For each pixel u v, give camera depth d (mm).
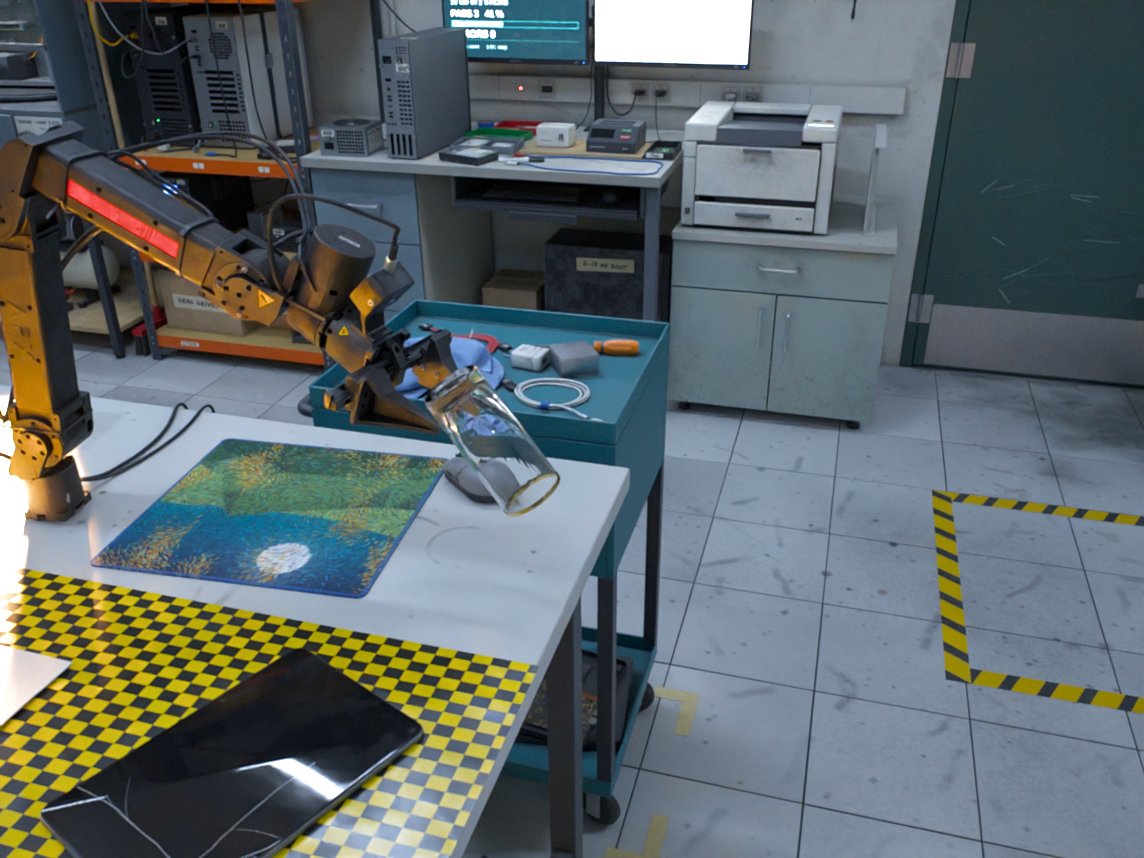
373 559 1057
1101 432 3004
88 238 1106
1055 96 2960
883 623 2204
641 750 1874
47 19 3089
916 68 3033
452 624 961
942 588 2315
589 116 3381
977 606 2254
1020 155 3057
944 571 2375
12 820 755
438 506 1156
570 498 1168
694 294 2946
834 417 2995
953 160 3117
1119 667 2067
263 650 929
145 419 1367
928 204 3197
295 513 1141
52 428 1076
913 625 2196
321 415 1441
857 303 2821
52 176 942
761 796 1773
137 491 1193
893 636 2163
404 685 884
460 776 789
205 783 775
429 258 3109
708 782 1804
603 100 3262
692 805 1757
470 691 876
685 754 1864
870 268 2766
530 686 892
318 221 3093
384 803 766
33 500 1122
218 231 979
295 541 1089
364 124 2985
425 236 3060
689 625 2204
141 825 740
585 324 1673
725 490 2723
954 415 3116
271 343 3448
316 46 3545
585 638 1982
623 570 2394
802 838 1692
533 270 3695
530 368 1536
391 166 2907
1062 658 2094
